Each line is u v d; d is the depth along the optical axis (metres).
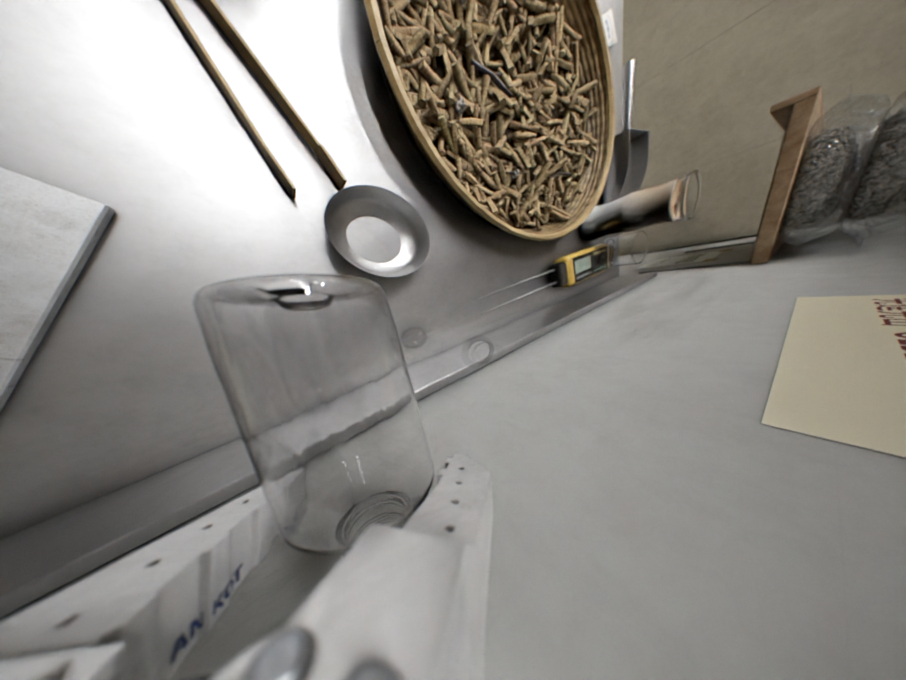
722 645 0.062
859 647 0.057
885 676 0.053
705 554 0.079
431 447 0.157
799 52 0.592
